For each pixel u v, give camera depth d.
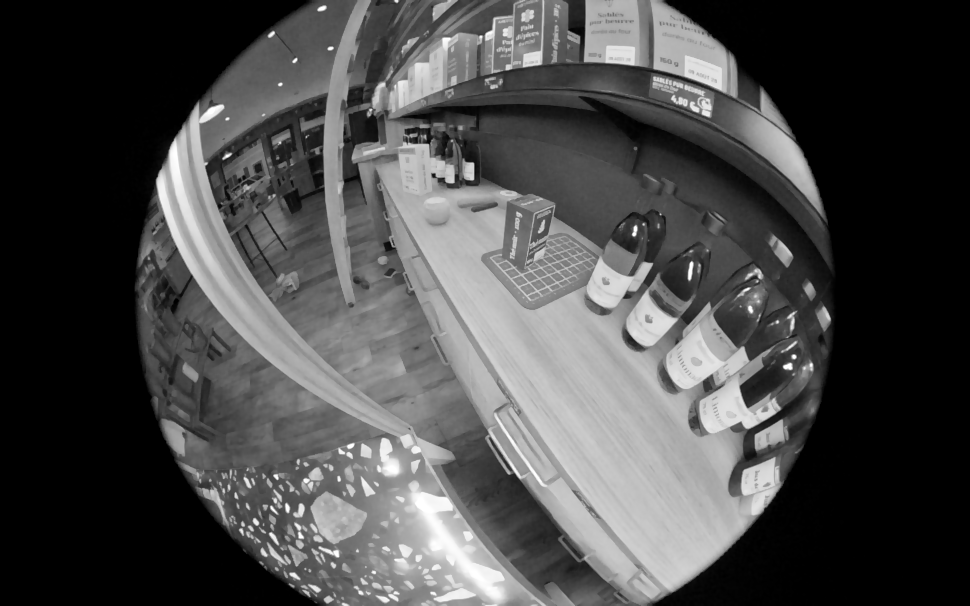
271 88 0.990
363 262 1.726
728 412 0.130
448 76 0.344
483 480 0.730
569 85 0.144
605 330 0.338
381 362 1.112
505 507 0.637
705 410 0.174
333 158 0.719
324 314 1.316
